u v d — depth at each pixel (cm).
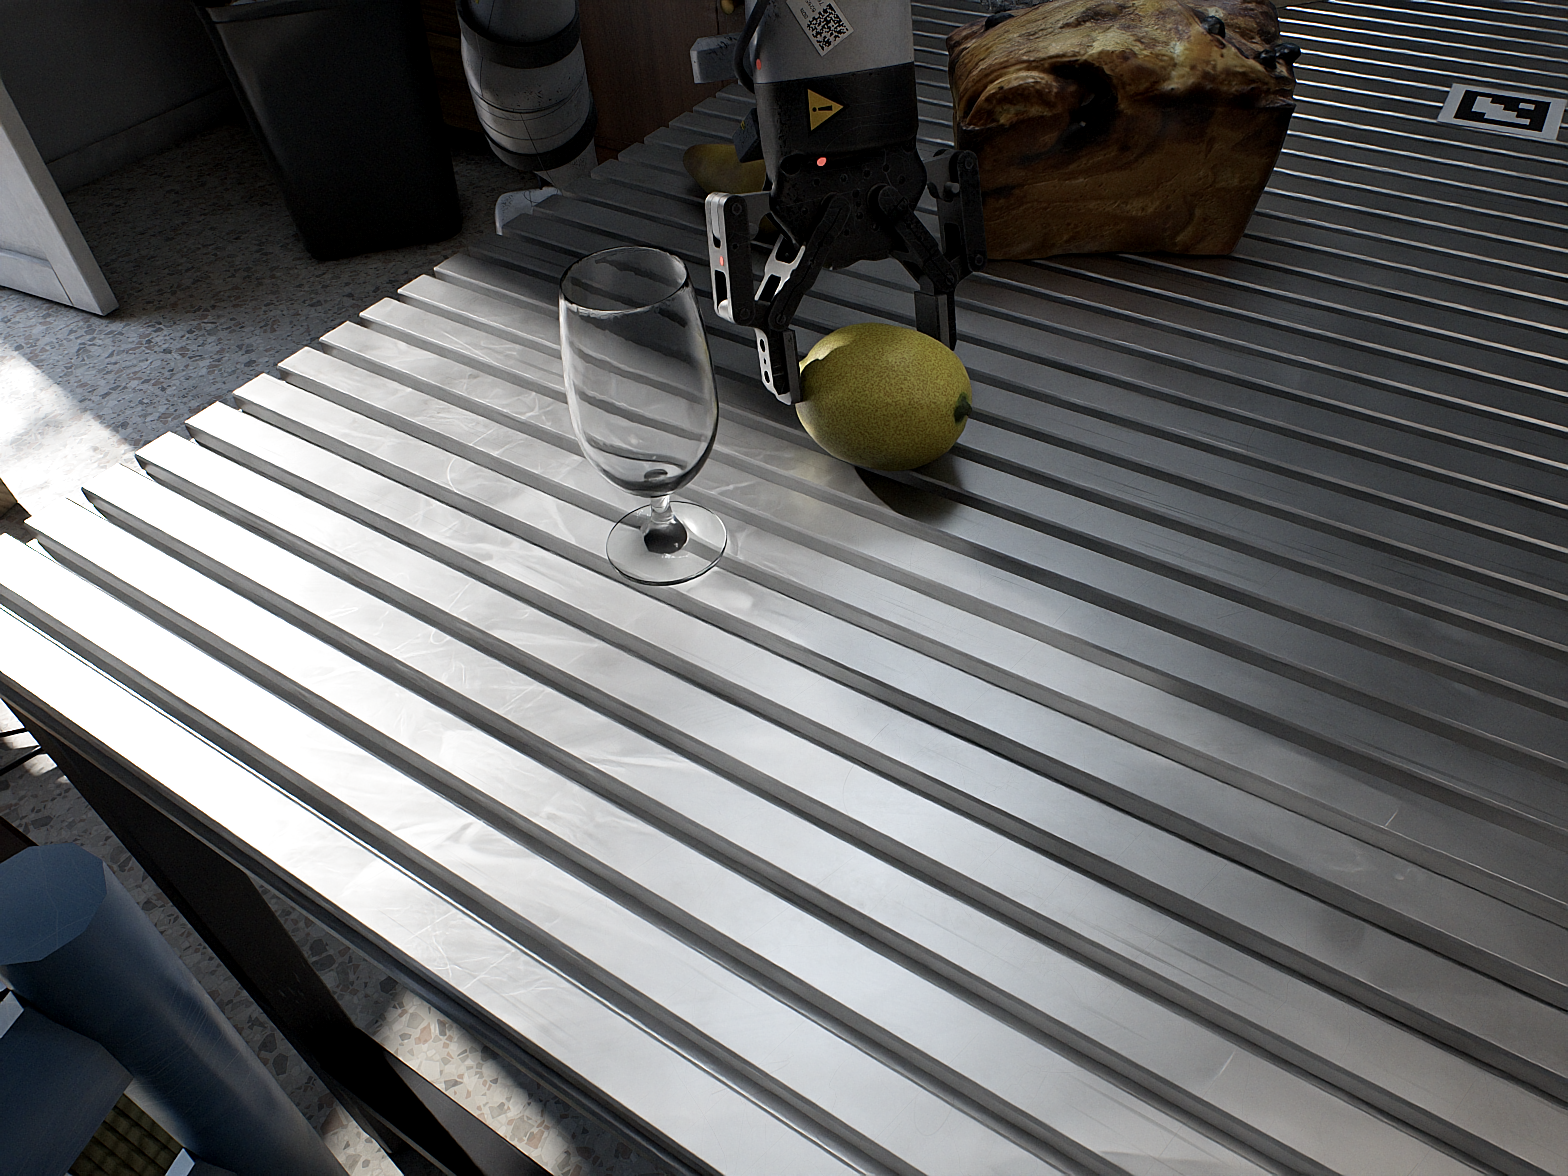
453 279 76.6
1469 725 46.1
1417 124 85.8
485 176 256.0
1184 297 70.1
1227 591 52.6
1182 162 68.6
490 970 40.5
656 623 52.3
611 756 47.0
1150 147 68.1
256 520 59.4
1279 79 64.9
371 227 227.7
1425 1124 35.9
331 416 65.2
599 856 43.6
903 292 72.0
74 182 261.1
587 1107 38.2
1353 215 76.3
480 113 88.7
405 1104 88.2
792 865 43.0
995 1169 35.0
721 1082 37.3
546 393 67.1
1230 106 65.5
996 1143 35.6
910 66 50.9
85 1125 29.8
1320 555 53.4
